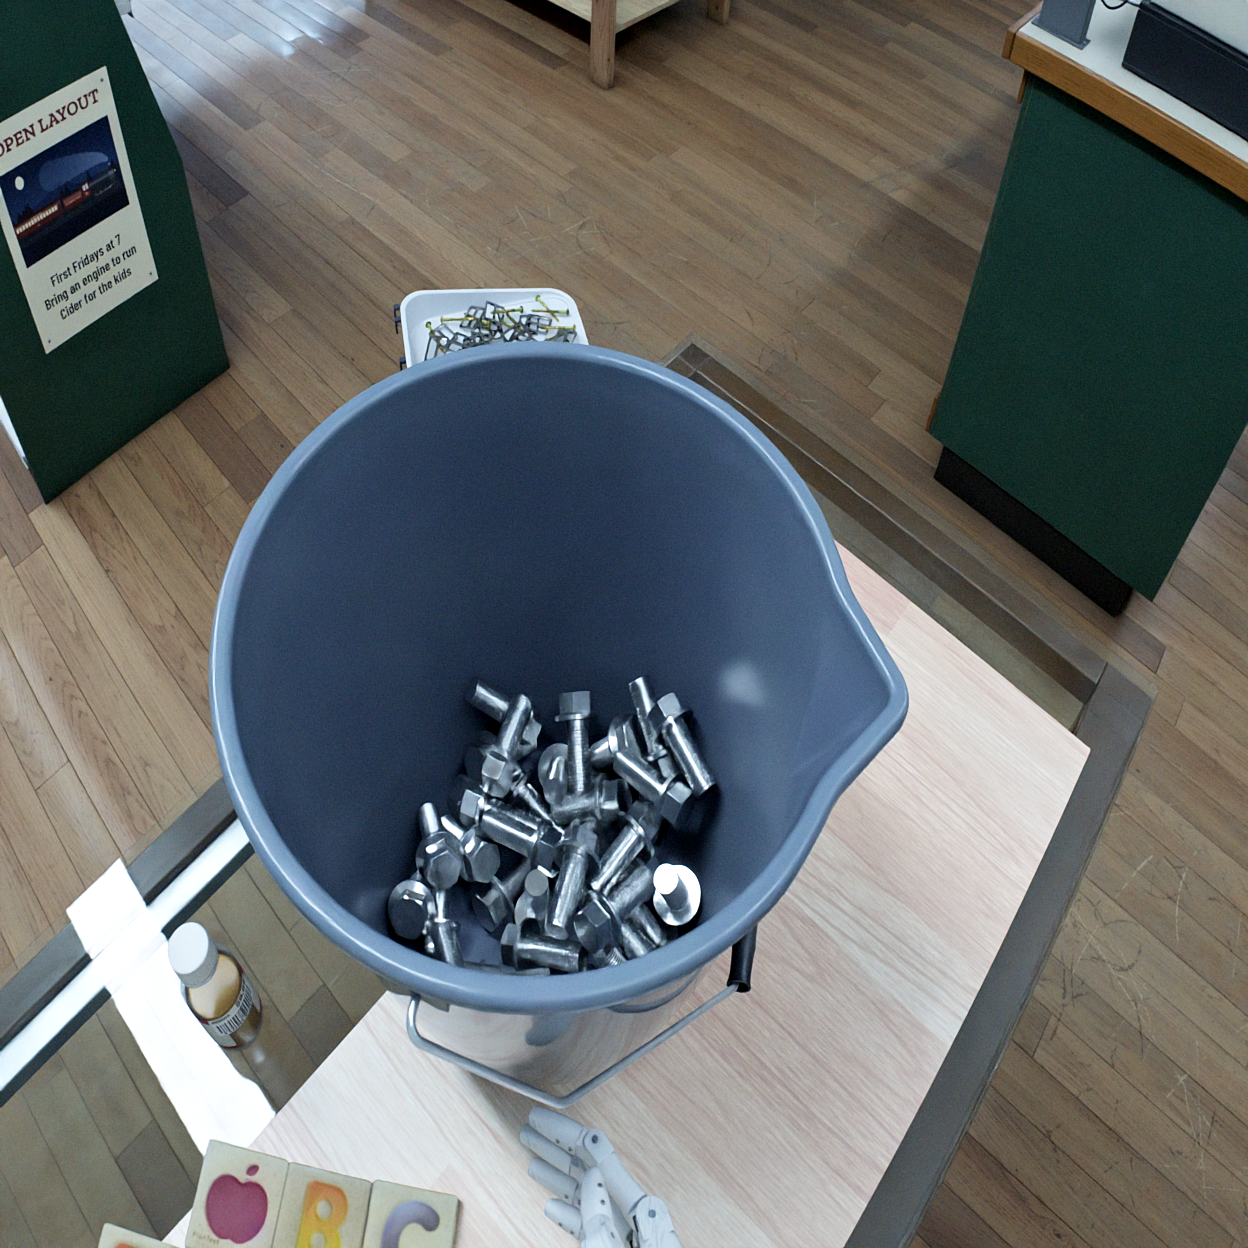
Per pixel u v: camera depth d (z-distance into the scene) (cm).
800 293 266.0
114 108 178.5
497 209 280.2
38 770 166.8
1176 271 161.9
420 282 257.8
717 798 60.2
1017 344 193.7
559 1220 48.0
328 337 242.7
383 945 33.7
